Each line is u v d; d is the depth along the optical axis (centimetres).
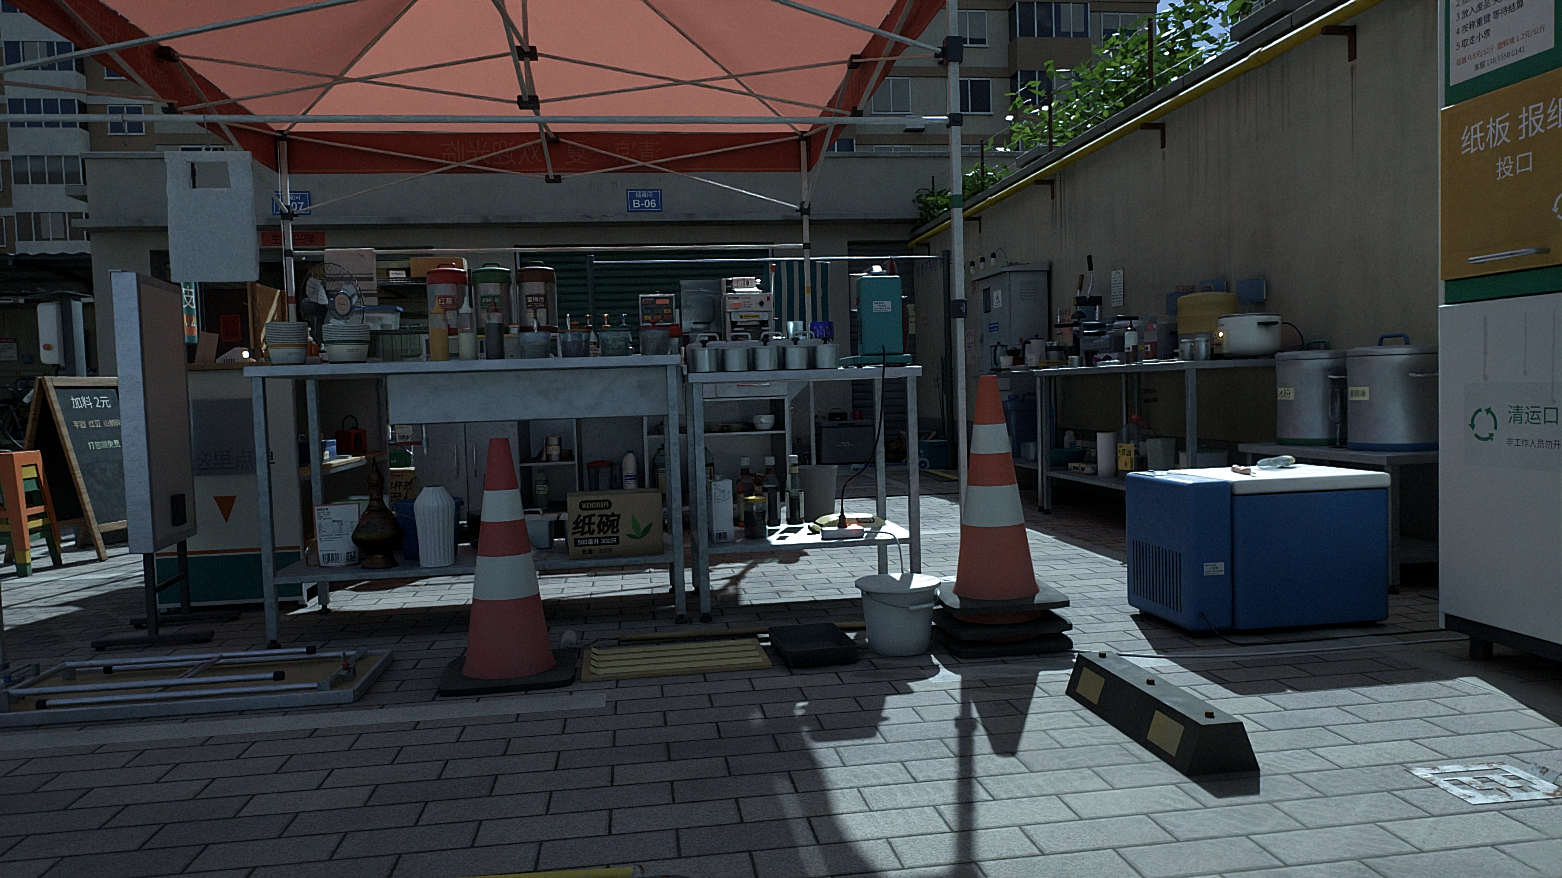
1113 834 171.9
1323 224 438.5
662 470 590.9
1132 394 611.7
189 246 307.8
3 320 1445.4
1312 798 183.8
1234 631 305.3
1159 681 224.4
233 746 231.3
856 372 341.7
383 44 528.3
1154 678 226.8
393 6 495.2
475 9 508.0
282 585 384.8
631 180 1022.4
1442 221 264.5
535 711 249.6
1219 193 514.1
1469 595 260.9
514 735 232.5
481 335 575.5
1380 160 404.1
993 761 206.9
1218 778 194.3
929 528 545.7
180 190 307.1
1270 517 297.3
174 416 351.2
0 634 305.7
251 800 199.2
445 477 542.0
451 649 314.8
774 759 212.0
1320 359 395.6
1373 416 360.8
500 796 197.1
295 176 979.1
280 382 381.5
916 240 1012.1
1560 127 230.2
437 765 215.0
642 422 579.2
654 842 174.6
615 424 615.3
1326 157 435.0
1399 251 396.1
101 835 185.0
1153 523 314.6
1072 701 243.8
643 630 331.7
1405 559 348.7
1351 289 423.2
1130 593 331.1
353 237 988.8
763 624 334.6
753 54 517.0
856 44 471.5
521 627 274.7
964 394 342.8
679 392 351.3
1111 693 229.9
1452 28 261.1
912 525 348.7
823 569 432.6
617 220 991.0
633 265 1043.6
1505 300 246.7
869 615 293.0
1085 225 665.0
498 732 234.9
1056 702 243.5
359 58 534.3
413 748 226.0
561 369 346.2
